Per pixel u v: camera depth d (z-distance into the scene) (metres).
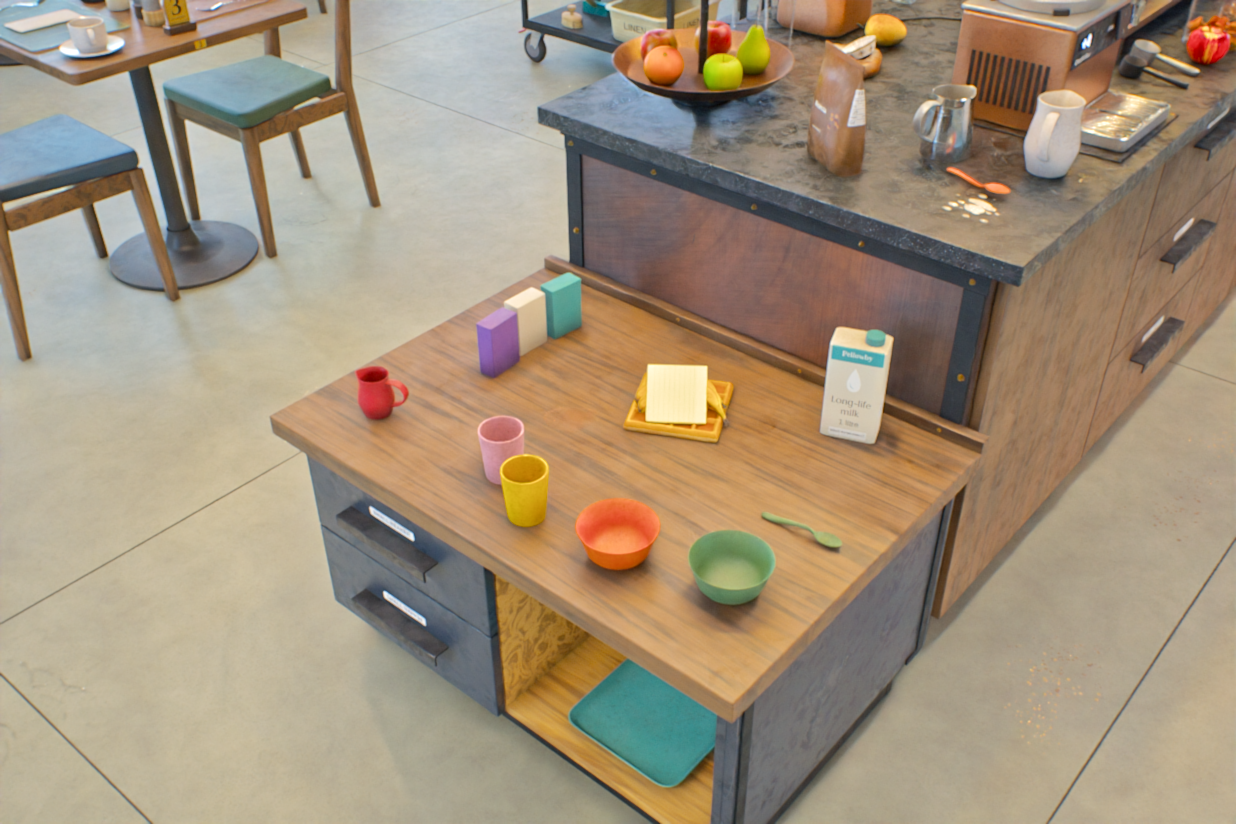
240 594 2.516
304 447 2.056
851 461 1.977
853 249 1.999
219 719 2.249
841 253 2.026
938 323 1.961
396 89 4.861
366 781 2.133
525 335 2.228
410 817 2.072
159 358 3.253
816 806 2.084
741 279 2.202
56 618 2.465
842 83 2.000
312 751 2.187
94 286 3.572
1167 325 2.799
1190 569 2.560
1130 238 2.299
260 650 2.388
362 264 3.675
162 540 2.655
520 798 2.101
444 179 4.168
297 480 2.822
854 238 1.988
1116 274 2.322
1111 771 2.142
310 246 3.771
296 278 3.606
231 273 3.611
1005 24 2.116
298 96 3.605
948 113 2.048
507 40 5.336
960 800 2.093
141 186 3.289
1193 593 2.502
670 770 1.994
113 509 2.743
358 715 2.253
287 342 3.315
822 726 1.970
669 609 1.704
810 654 1.792
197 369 3.208
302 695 2.293
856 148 2.022
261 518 2.713
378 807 2.089
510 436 1.949
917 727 2.221
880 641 2.038
